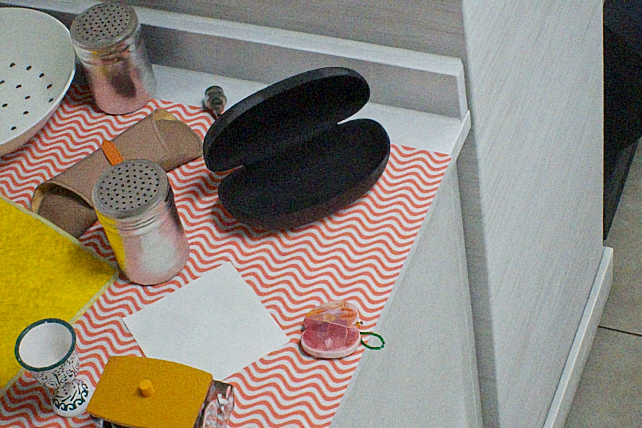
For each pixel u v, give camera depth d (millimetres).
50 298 1230
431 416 1480
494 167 1421
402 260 1201
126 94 1358
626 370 2130
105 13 1340
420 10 1242
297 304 1186
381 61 1287
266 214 1254
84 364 1176
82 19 1339
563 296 1928
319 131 1270
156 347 1176
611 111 2042
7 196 1328
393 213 1238
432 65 1273
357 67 1304
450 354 1502
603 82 2005
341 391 1119
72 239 1267
